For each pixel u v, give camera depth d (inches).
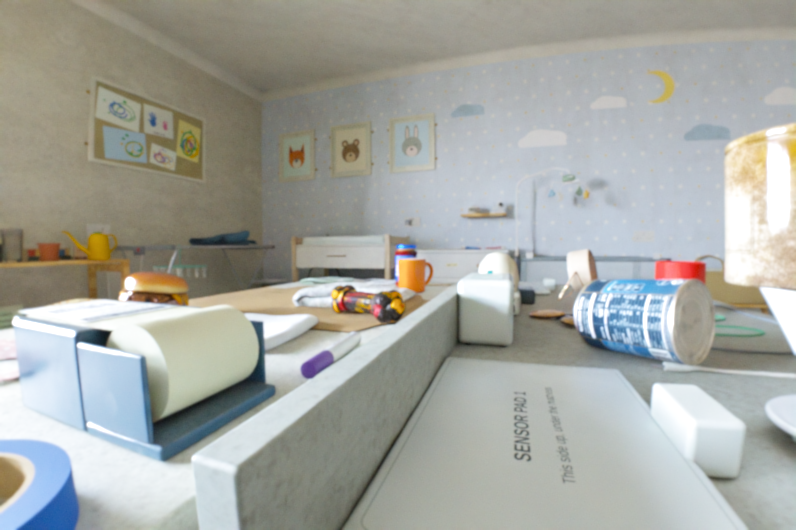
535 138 106.62
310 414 4.71
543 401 9.93
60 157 72.34
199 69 108.58
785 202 7.15
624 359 14.65
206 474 3.51
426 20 91.80
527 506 5.74
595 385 10.94
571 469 6.71
